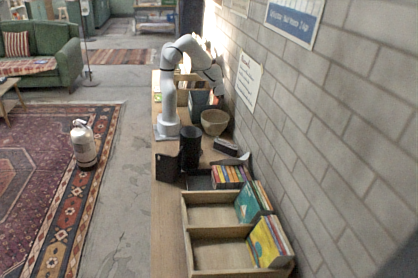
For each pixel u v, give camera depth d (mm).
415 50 392
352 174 544
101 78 4185
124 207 1922
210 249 849
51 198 1991
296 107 773
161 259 833
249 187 925
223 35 1585
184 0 3428
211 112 1506
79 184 2123
